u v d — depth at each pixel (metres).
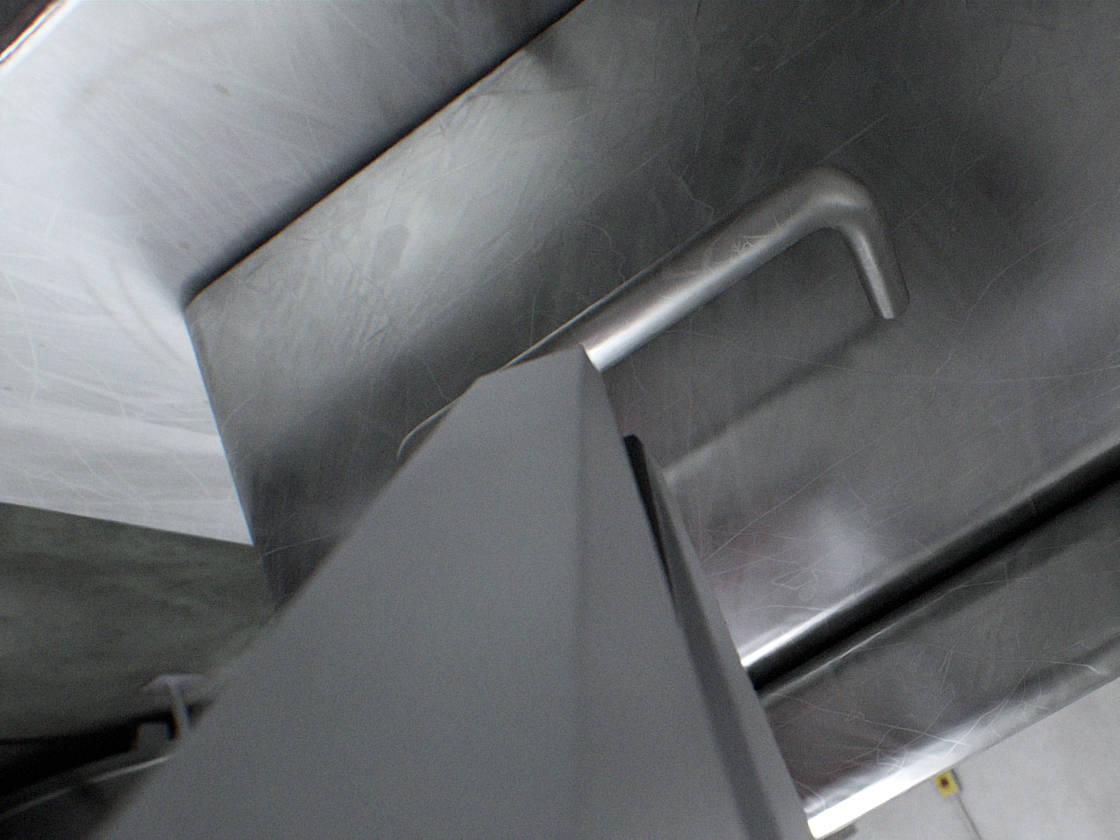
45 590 1.127
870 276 0.127
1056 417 0.131
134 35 0.143
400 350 0.170
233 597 1.360
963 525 0.135
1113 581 0.125
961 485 0.134
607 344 0.110
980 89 0.145
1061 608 0.126
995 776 2.807
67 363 0.192
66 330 0.185
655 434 0.150
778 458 0.143
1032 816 2.752
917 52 0.149
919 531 0.134
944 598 0.133
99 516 0.239
